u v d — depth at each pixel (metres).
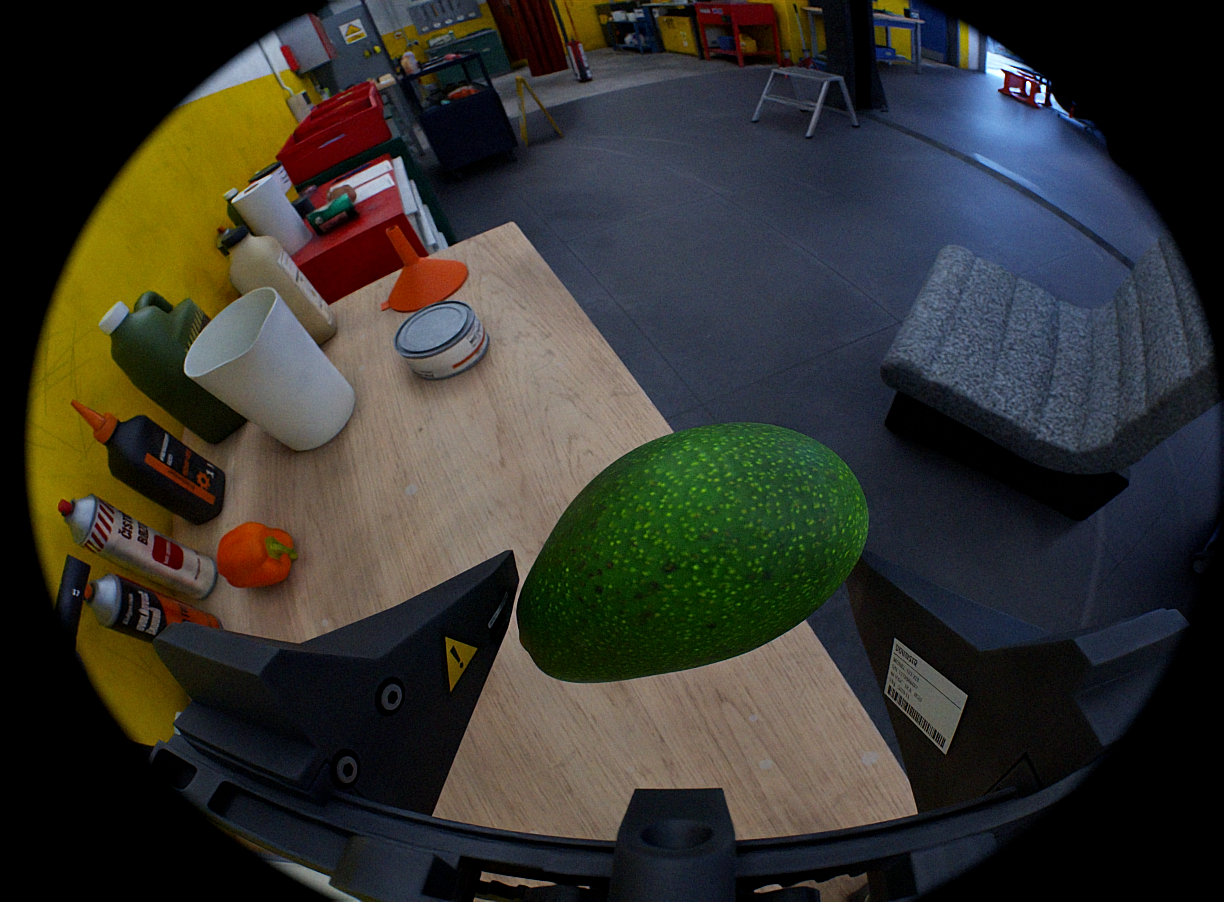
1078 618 0.960
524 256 0.692
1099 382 0.900
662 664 0.099
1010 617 0.069
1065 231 1.814
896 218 1.972
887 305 1.673
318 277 0.986
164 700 0.358
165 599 0.374
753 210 2.123
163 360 0.464
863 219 1.990
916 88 3.279
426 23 4.297
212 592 0.470
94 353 0.467
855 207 2.052
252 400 0.451
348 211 0.979
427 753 0.079
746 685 0.348
